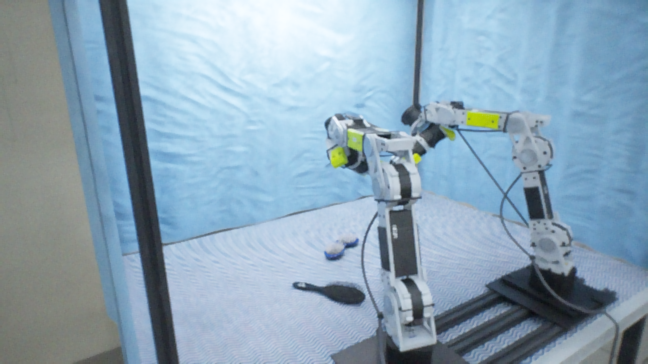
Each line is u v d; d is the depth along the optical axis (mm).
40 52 1195
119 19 343
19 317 1325
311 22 1592
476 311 1056
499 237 1499
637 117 1216
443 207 1796
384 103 1872
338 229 1592
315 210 1789
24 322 1337
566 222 1451
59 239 1336
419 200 1885
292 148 1691
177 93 1390
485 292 1106
